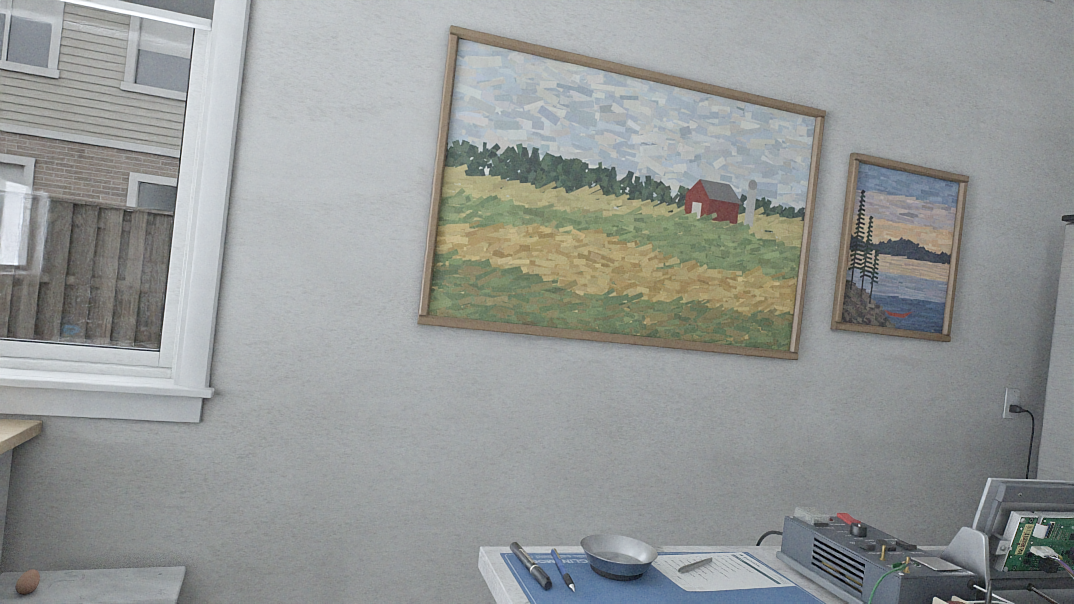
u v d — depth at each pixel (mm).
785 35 2275
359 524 1926
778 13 2264
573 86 2052
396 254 1928
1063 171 2669
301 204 1848
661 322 2168
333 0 1853
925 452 2519
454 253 1965
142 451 1758
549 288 2054
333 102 1863
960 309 2542
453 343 1985
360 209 1894
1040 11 2602
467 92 1959
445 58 1947
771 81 2266
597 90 2075
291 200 1841
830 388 2383
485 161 1982
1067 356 2260
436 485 1986
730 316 2242
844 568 978
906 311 2455
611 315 2117
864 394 2427
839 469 2407
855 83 2365
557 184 2049
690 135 2174
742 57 2230
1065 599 1006
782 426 2330
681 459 2220
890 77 2408
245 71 1795
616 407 2145
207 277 1773
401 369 1944
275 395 1847
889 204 2414
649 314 2155
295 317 1855
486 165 1983
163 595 1604
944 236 2493
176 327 1862
